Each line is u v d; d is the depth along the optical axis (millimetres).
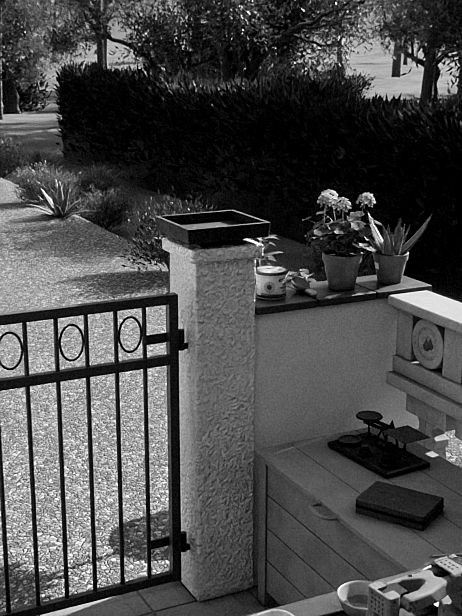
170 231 3130
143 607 3340
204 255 3055
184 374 3249
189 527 3361
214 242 3126
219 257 3078
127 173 13925
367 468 3108
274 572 3261
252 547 3409
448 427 3275
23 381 2964
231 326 3174
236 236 3081
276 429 3356
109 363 3083
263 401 3307
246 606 3345
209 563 3348
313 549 3008
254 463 3349
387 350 3479
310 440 3319
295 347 3312
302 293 3381
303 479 3032
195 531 3317
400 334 3421
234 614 3300
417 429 3415
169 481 3277
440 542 2664
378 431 3393
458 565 1615
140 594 3420
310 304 3278
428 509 2751
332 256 3362
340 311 3357
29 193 11040
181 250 3109
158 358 3139
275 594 3273
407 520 2740
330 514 2852
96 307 3009
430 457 3189
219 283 3120
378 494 2837
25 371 2967
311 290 3322
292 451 3233
